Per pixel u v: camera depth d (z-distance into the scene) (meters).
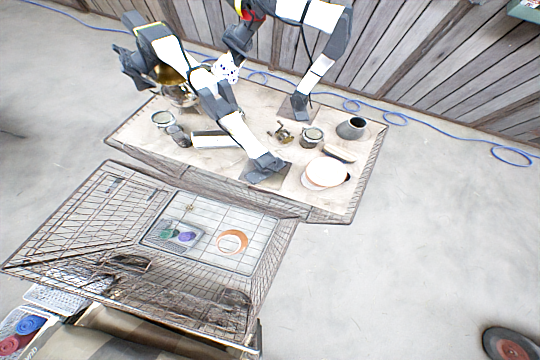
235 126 0.571
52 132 1.577
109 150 1.571
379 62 1.644
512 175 1.900
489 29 1.258
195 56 2.049
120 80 1.836
